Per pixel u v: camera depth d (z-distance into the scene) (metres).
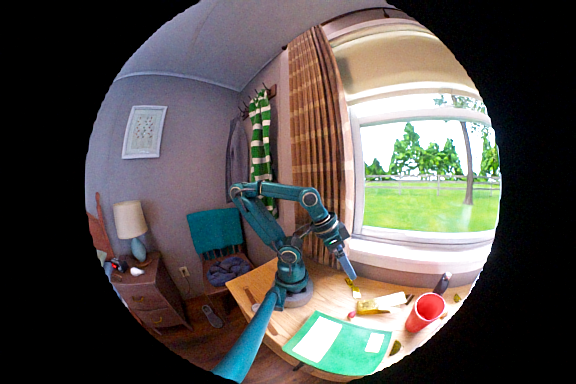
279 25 0.358
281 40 0.496
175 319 0.238
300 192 0.275
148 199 0.519
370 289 0.292
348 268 0.222
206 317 0.476
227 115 0.984
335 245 0.234
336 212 0.362
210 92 0.812
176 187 0.699
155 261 0.401
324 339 0.134
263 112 0.590
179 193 0.717
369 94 0.337
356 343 0.101
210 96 0.821
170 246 0.614
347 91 0.392
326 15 0.255
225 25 0.266
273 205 0.655
